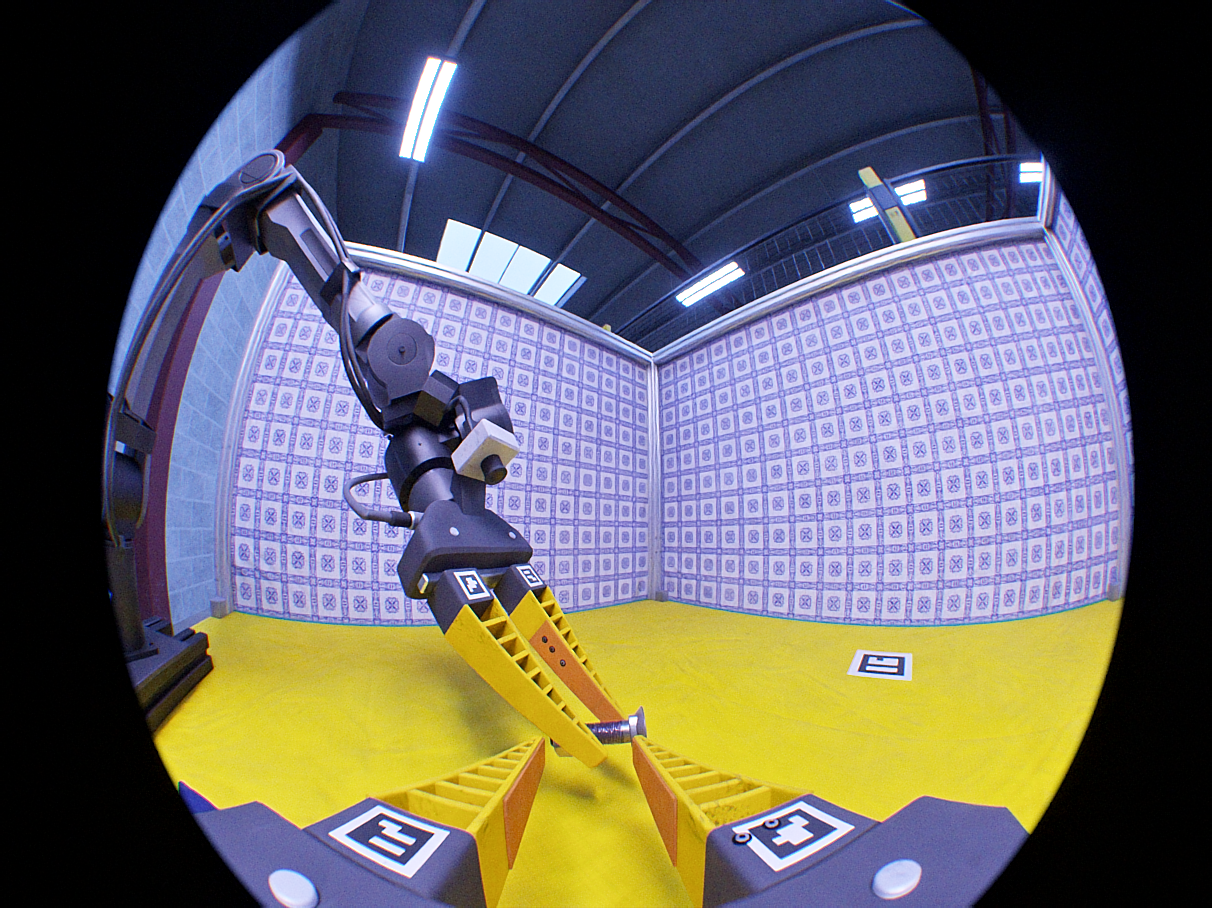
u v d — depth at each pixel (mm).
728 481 717
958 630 259
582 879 89
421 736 189
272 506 300
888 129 1304
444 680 302
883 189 507
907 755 115
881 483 434
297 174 82
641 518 868
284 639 237
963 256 235
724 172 3049
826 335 527
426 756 166
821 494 533
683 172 3163
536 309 668
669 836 54
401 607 452
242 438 255
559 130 2523
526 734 230
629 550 827
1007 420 216
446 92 1168
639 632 557
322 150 1235
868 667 280
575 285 5903
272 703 120
